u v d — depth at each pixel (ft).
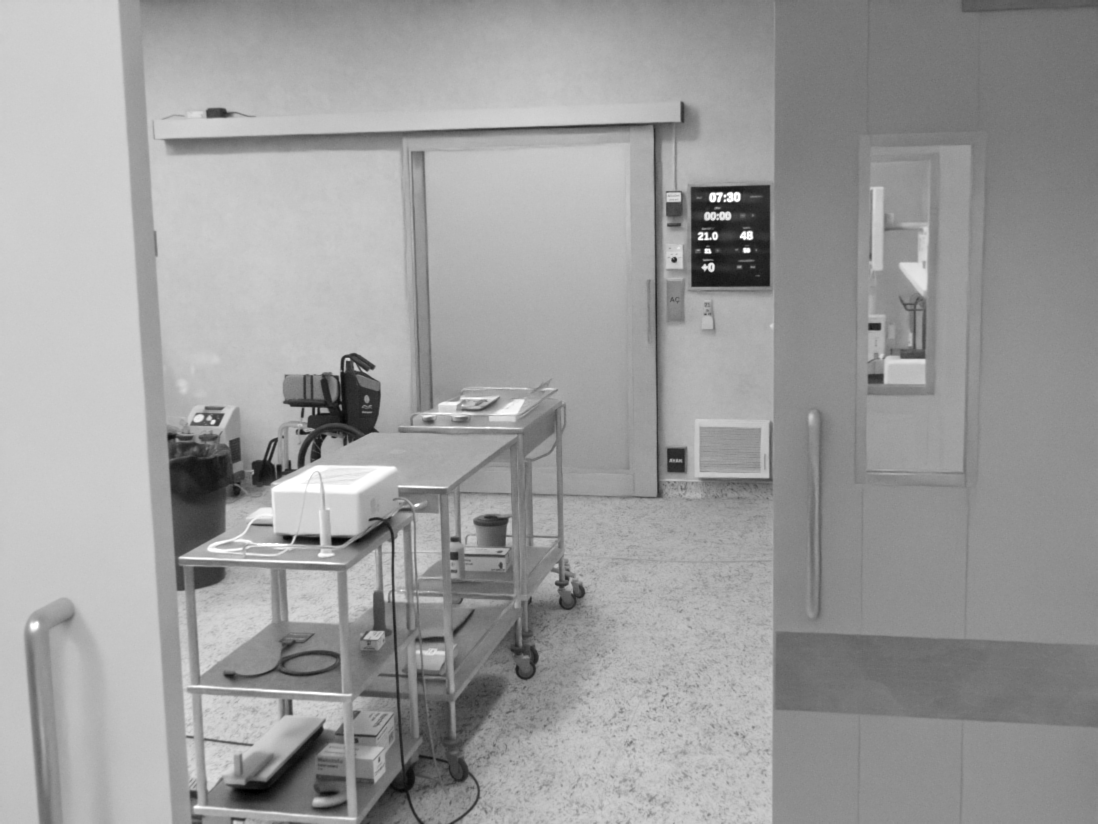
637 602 19.196
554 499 25.953
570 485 26.118
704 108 24.787
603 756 13.901
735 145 24.770
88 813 4.460
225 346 27.440
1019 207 7.501
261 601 19.636
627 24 24.850
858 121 7.610
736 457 25.274
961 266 11.212
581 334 25.712
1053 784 7.932
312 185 26.556
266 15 26.240
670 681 16.022
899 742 8.084
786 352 7.883
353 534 11.649
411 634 12.756
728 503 25.298
